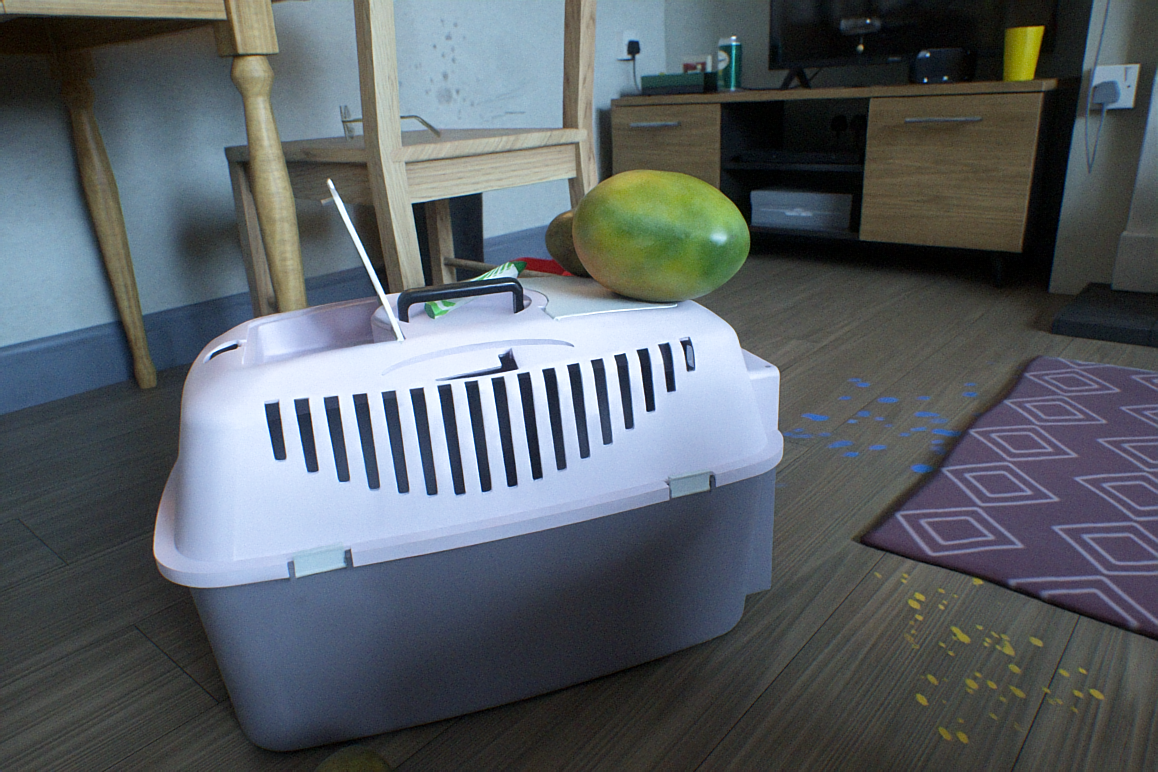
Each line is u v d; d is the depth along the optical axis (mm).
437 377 616
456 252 1902
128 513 1101
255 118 1039
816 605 833
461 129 1457
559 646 700
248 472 583
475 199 1907
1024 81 1774
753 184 2503
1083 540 910
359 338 784
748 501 728
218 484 582
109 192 1468
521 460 631
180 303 1722
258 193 1067
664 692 725
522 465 632
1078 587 823
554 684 715
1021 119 1798
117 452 1301
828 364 1527
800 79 2353
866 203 2077
